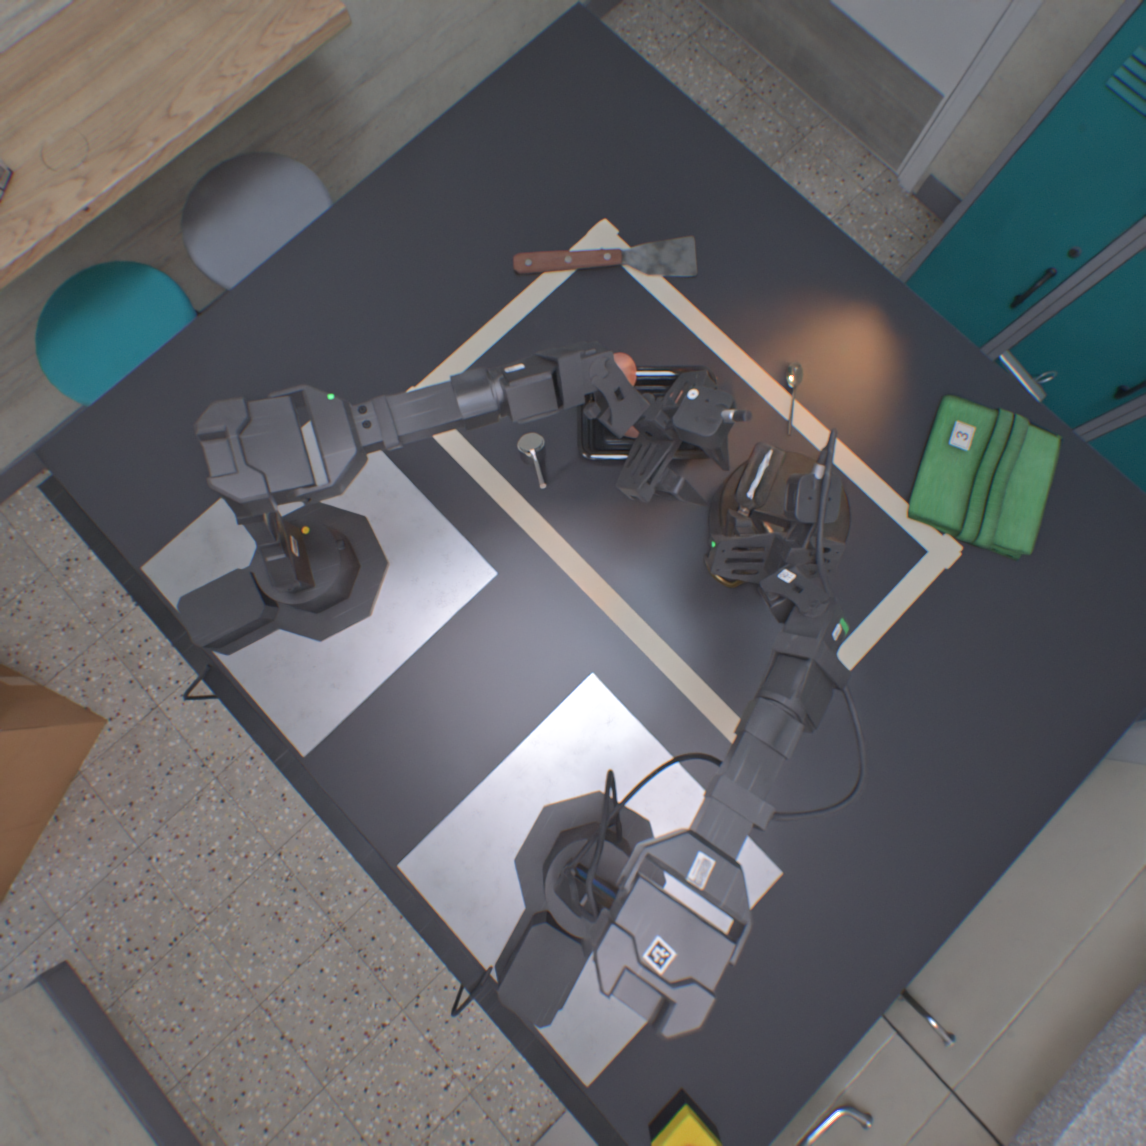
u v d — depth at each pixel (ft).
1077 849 3.233
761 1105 2.769
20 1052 4.346
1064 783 2.978
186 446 3.286
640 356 3.348
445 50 5.479
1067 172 3.642
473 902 2.887
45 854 5.184
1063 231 3.877
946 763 2.997
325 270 3.444
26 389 5.068
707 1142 2.591
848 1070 3.231
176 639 3.133
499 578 3.160
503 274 3.432
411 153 3.558
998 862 2.923
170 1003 4.995
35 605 5.521
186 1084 4.900
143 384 3.344
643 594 3.141
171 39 3.503
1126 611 3.107
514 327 3.380
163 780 5.272
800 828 2.955
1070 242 3.890
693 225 3.471
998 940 3.162
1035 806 2.962
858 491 3.218
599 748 2.993
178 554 3.163
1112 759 3.620
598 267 3.434
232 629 2.922
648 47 6.399
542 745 2.997
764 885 2.888
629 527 3.197
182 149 3.481
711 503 3.214
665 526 3.196
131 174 3.392
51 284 4.607
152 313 4.311
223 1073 4.910
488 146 3.561
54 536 5.619
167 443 3.289
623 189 3.510
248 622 2.926
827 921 2.888
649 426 2.067
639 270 3.404
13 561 5.586
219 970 5.031
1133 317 3.913
